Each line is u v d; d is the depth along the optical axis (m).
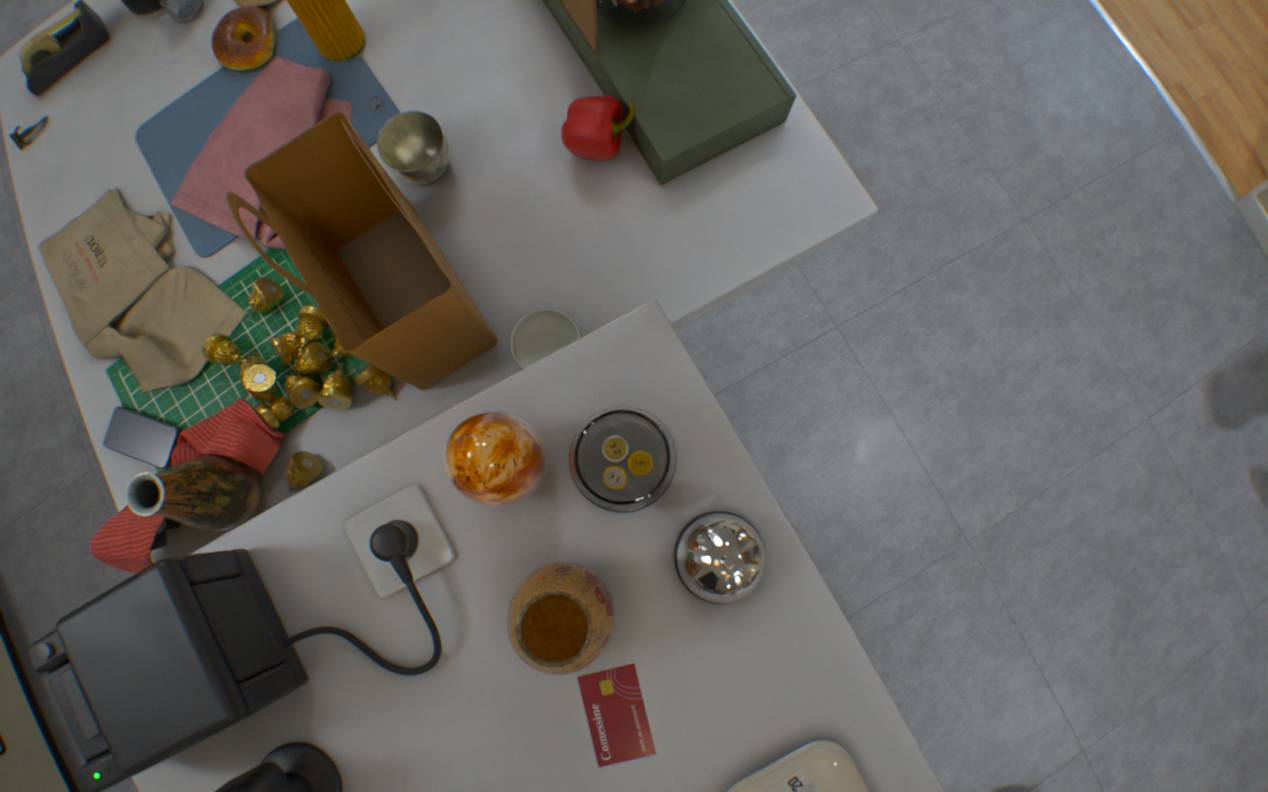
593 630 0.492
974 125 1.641
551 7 0.840
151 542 0.681
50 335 1.562
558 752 0.580
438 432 0.622
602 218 0.816
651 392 0.628
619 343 0.635
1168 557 1.480
